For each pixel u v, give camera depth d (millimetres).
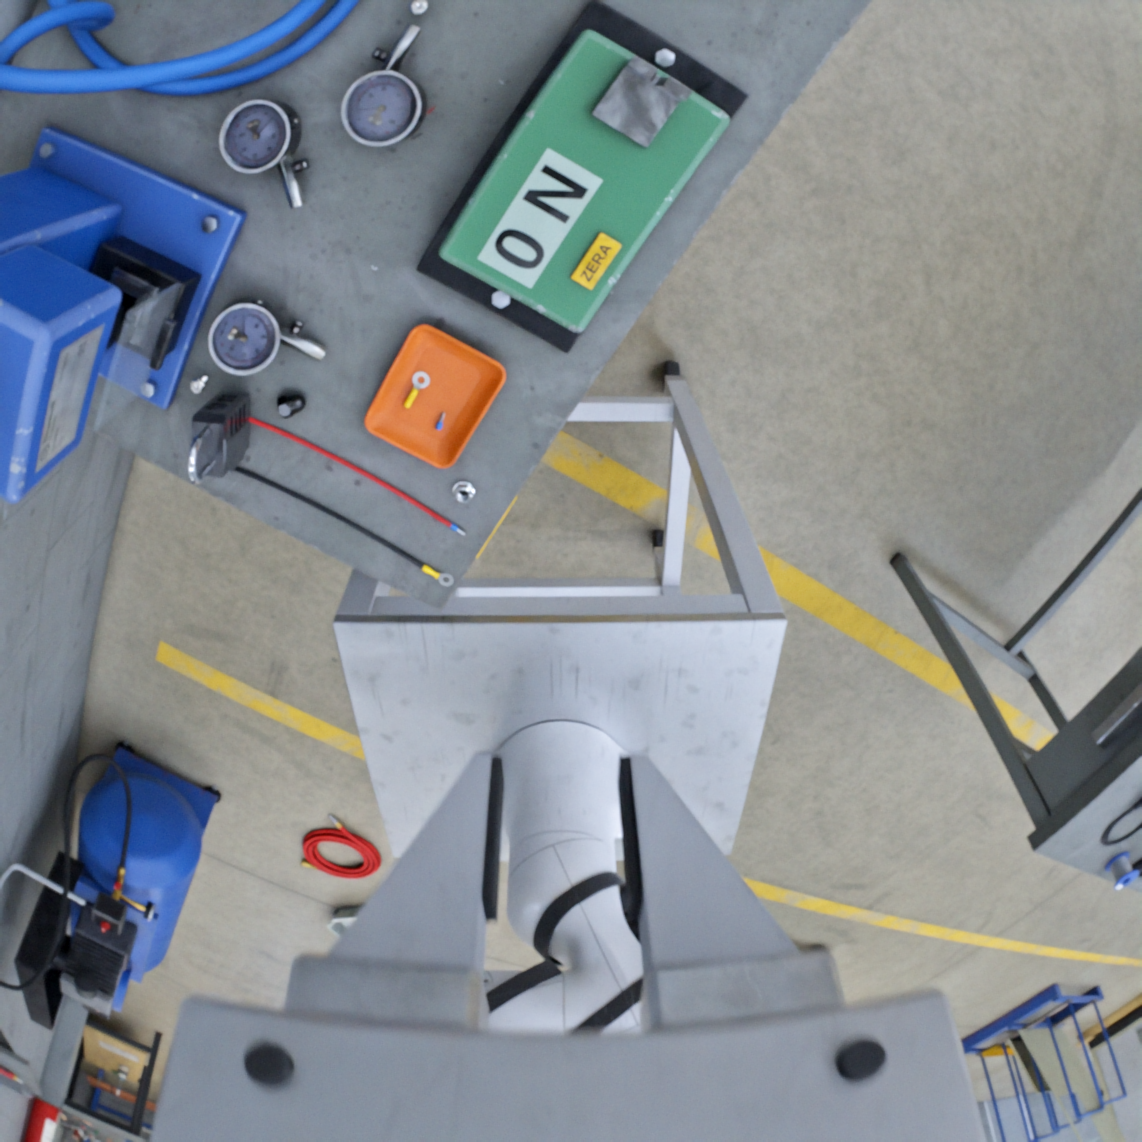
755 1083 68
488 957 2660
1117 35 974
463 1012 90
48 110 412
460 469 612
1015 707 1998
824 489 1590
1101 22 965
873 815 2231
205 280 498
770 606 778
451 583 671
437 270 514
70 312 320
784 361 1433
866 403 1481
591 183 429
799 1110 64
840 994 92
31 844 1682
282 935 2614
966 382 1451
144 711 1923
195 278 484
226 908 2518
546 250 452
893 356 1424
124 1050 3433
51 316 307
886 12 1034
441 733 832
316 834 2192
